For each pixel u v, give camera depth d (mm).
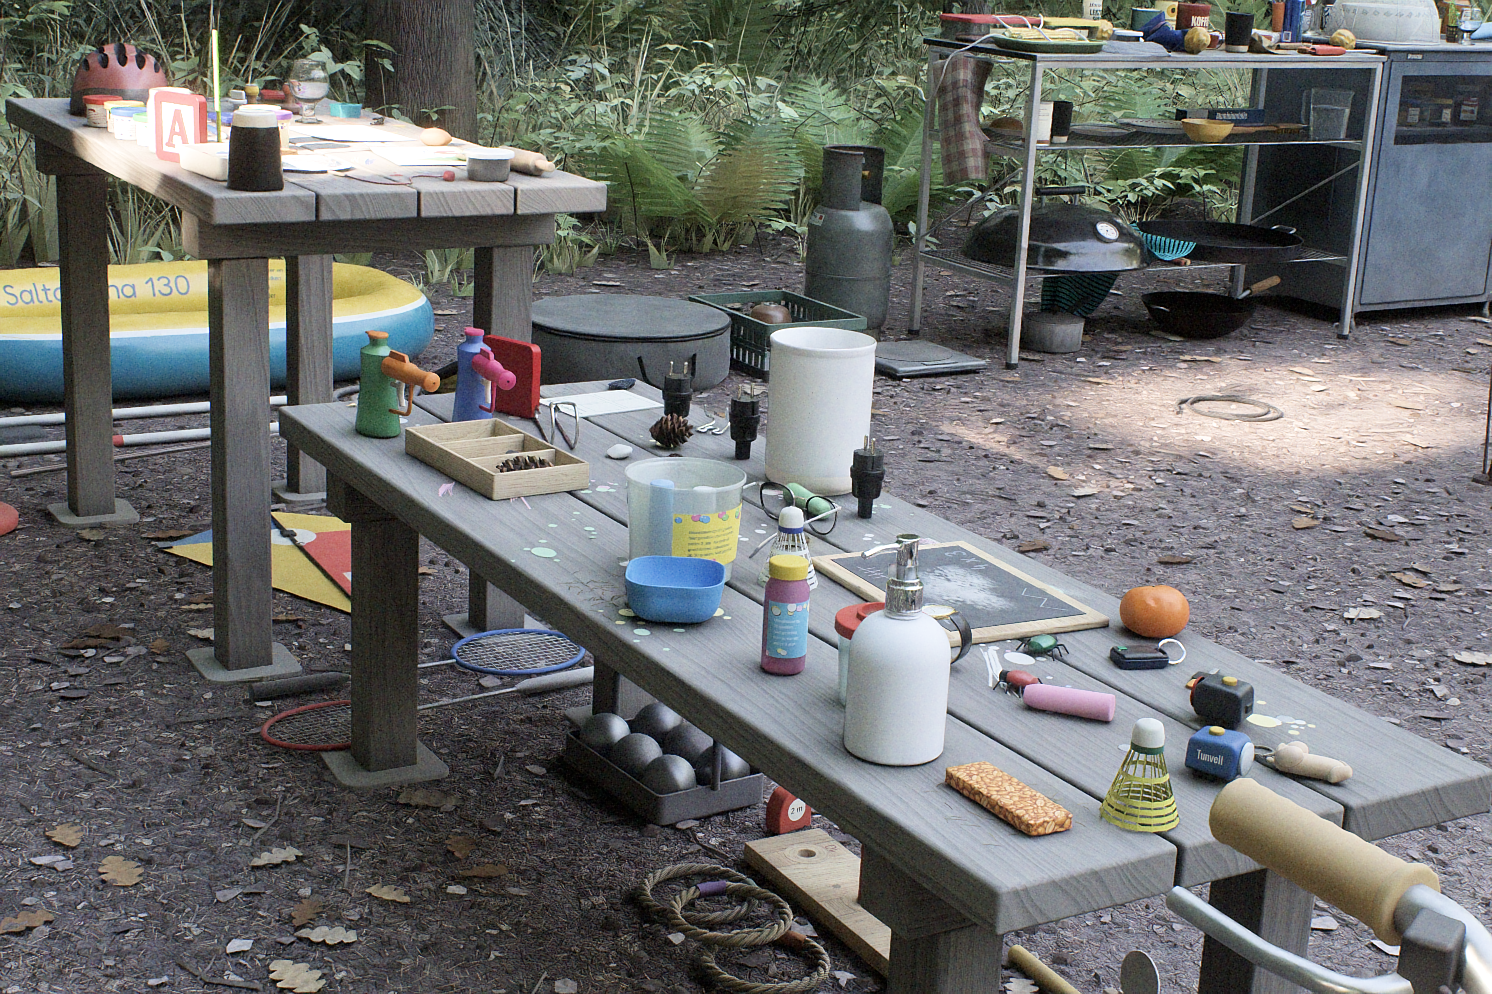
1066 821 1719
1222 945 2039
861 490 2526
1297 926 2021
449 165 3341
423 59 6751
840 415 2591
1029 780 1819
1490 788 1896
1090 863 1669
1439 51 6275
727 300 5662
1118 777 1741
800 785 1849
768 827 2809
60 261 3868
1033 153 5465
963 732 1915
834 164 5667
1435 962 829
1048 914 1652
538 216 3313
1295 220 6535
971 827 1722
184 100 3160
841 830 2824
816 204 8093
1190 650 2155
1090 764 1858
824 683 2015
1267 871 1979
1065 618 2198
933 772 1825
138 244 6126
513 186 3152
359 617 2883
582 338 5066
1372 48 6193
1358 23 6271
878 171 5785
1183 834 1728
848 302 5717
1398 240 6385
